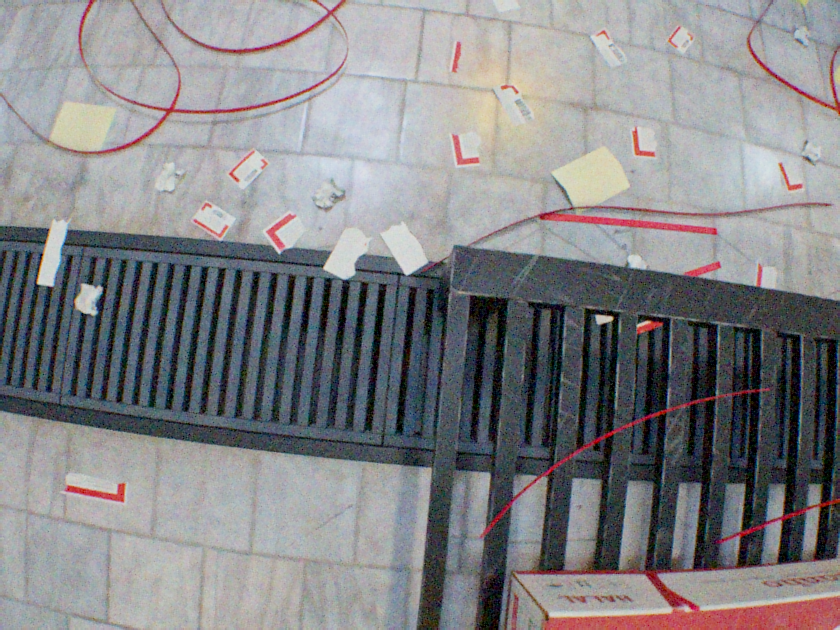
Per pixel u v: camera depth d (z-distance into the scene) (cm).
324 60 88.9
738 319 70.6
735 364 87.2
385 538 79.7
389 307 84.2
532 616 52.3
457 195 87.2
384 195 86.4
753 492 68.0
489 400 83.4
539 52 91.9
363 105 88.2
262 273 83.5
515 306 68.6
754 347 72.1
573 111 90.8
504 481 65.7
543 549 66.1
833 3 100.8
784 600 50.2
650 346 87.8
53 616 73.9
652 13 95.2
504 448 66.2
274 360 82.0
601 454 83.5
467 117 89.2
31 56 85.6
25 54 85.6
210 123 86.1
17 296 80.1
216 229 83.6
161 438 79.2
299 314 83.1
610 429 68.4
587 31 93.3
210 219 83.7
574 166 89.0
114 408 79.2
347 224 85.4
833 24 99.7
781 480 85.1
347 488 80.3
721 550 82.8
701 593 54.0
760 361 70.4
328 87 88.2
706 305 70.5
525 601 55.4
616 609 49.5
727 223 90.3
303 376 82.0
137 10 88.1
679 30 94.9
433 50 90.5
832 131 95.3
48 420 78.1
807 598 50.4
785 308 71.4
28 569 74.6
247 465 79.7
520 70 91.1
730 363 69.7
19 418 77.7
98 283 81.5
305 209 85.3
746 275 89.3
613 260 87.7
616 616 48.9
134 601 75.6
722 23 96.4
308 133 86.9
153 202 83.7
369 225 85.6
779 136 93.8
